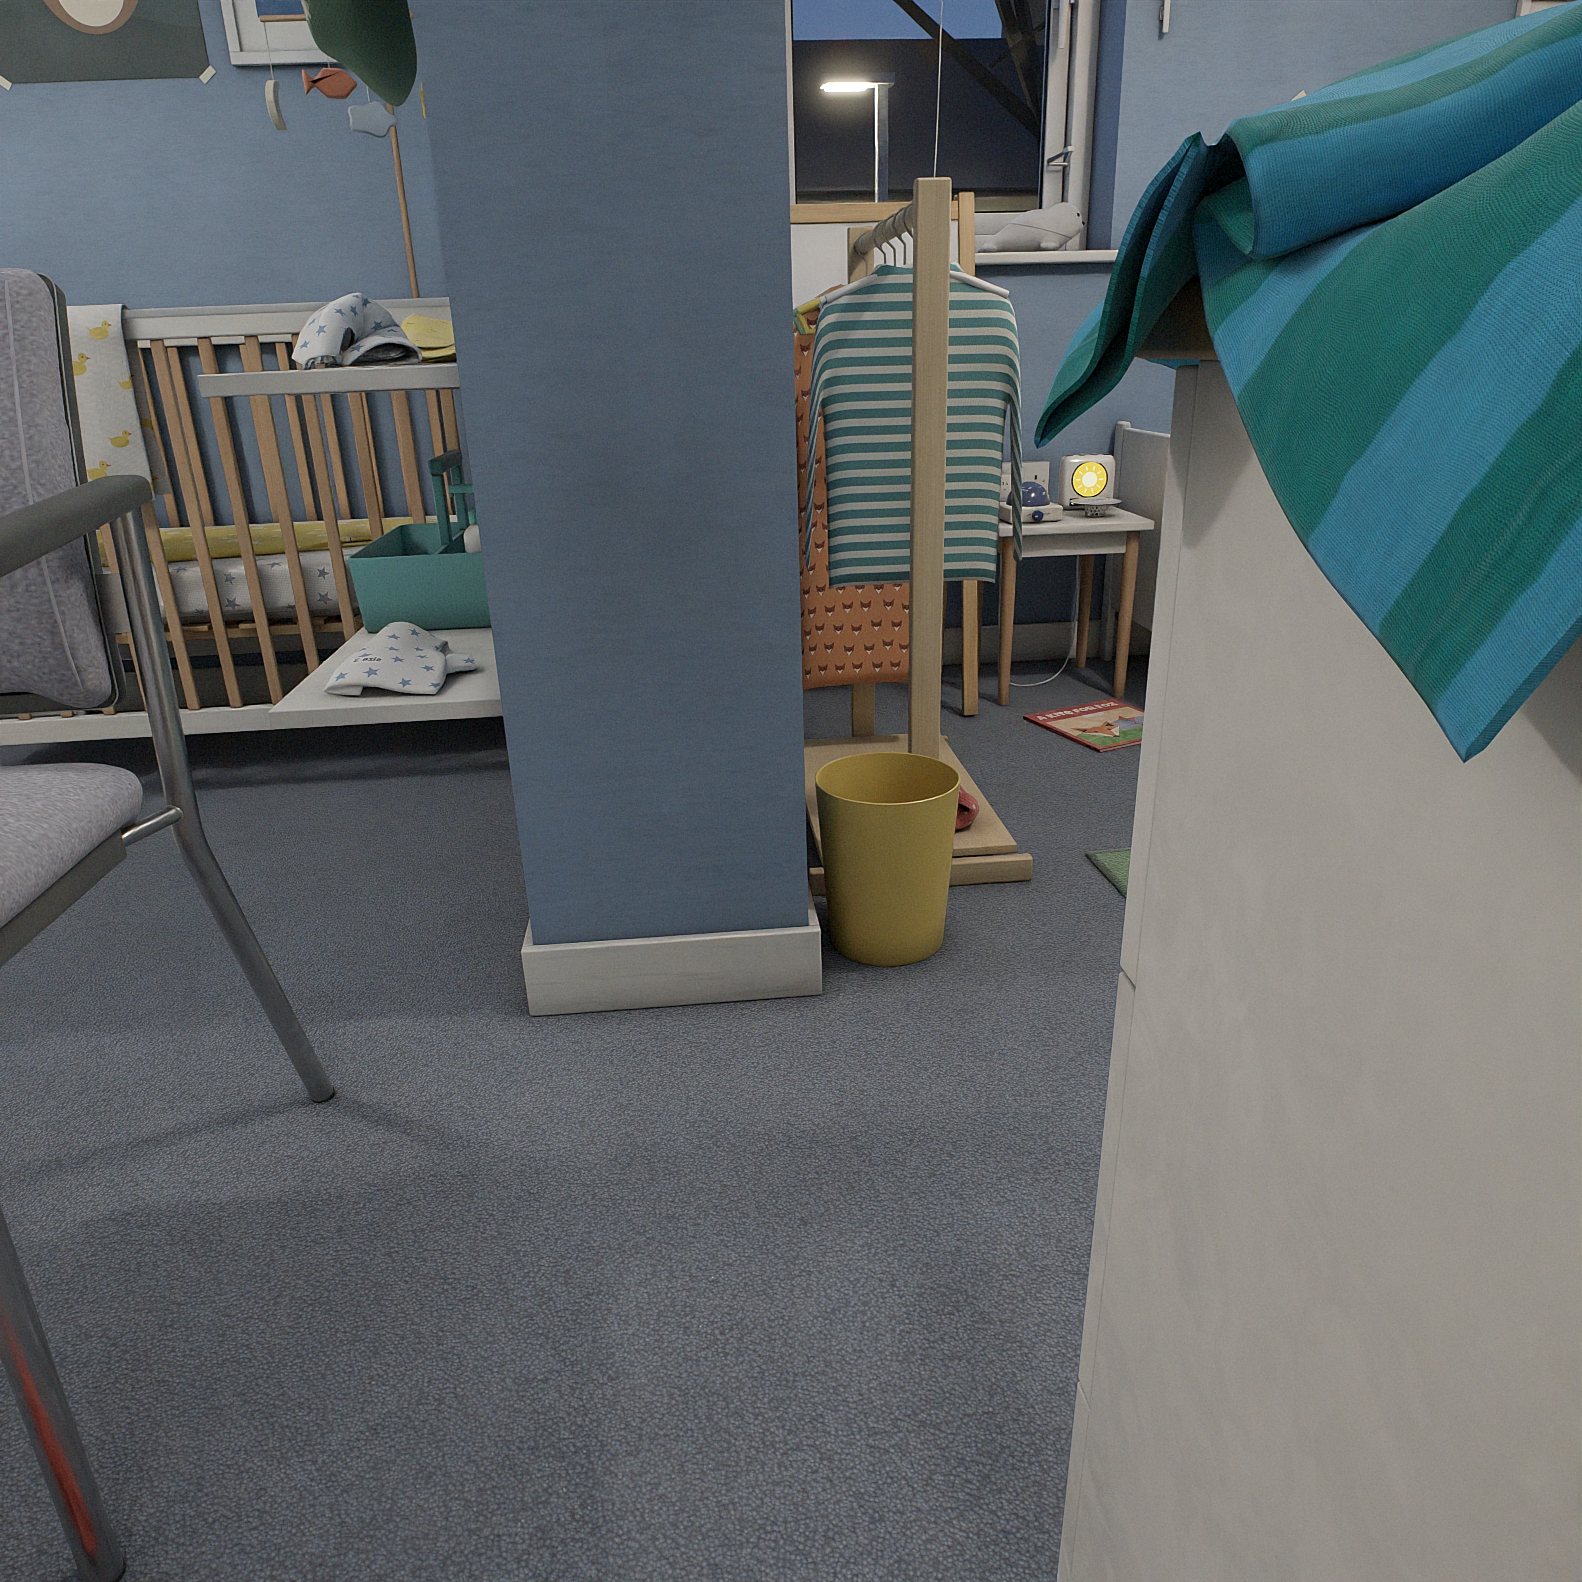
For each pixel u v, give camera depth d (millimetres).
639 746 1278
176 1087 1269
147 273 2351
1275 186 233
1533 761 208
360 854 1857
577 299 1097
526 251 1077
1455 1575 244
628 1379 889
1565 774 200
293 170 2306
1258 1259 329
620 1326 938
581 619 1217
